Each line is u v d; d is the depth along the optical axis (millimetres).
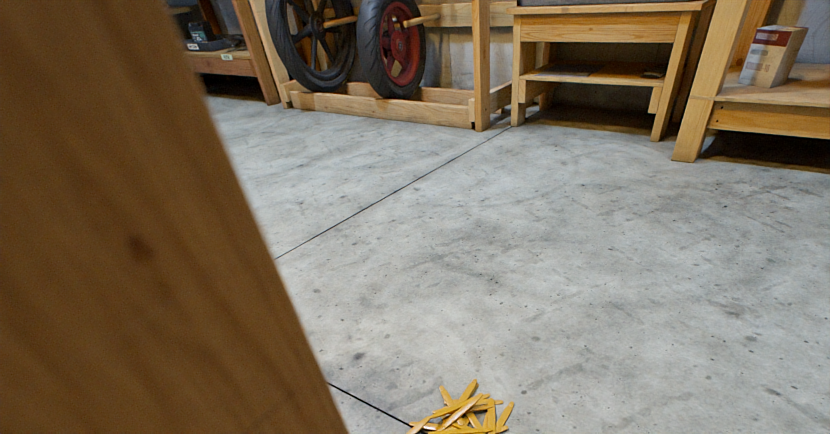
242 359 130
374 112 2400
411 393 899
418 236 1386
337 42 2802
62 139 79
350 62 2658
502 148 1908
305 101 2637
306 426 166
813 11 1591
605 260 1200
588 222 1363
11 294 82
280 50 2332
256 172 1939
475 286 1160
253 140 2300
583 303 1069
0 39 69
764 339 930
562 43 2101
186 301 110
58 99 77
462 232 1382
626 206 1421
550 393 868
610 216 1380
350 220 1510
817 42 1635
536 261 1224
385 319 1087
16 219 79
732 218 1310
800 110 1385
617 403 837
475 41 1840
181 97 92
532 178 1646
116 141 86
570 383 883
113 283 95
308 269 1293
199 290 111
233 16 3150
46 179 80
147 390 111
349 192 1690
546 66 2053
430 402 877
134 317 101
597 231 1318
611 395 852
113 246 92
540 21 1770
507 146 1921
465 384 905
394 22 2276
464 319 1062
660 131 1781
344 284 1218
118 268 95
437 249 1317
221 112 2812
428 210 1518
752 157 1623
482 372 926
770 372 862
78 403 99
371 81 2234
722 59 1394
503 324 1036
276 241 1440
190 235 104
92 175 85
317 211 1586
